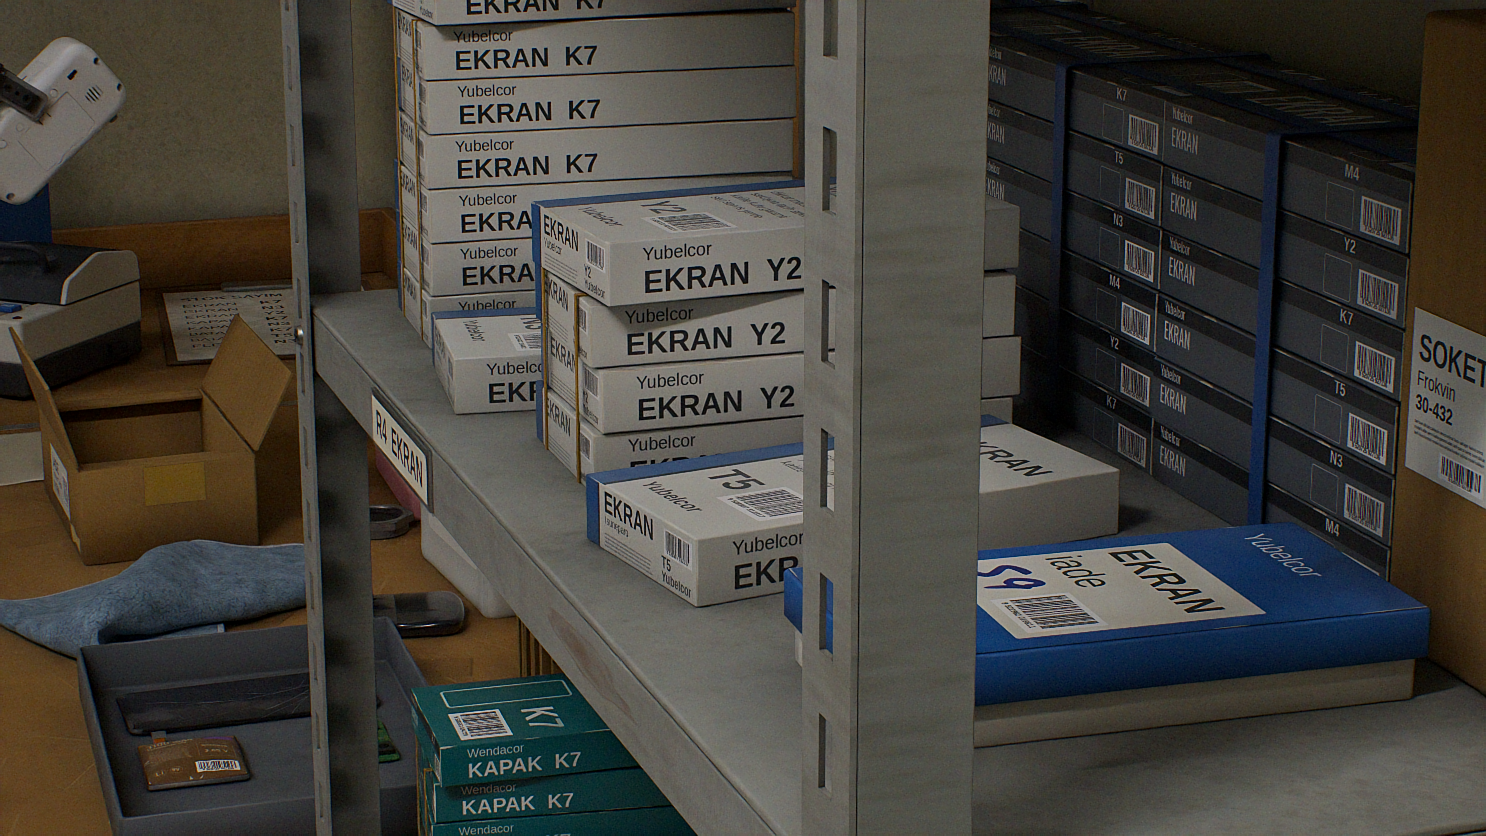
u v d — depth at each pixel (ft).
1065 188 4.016
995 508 3.493
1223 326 3.595
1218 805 2.764
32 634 6.525
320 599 4.935
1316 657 2.976
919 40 2.324
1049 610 2.995
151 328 9.549
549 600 3.466
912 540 2.438
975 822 2.725
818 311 2.446
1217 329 3.611
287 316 9.639
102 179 10.057
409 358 4.468
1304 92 3.751
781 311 3.777
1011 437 3.712
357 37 10.226
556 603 3.435
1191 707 2.961
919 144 2.347
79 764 5.873
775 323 3.778
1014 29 4.318
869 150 2.334
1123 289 3.861
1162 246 3.743
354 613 5.081
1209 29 4.542
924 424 2.414
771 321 3.776
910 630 2.459
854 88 2.320
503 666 6.426
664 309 3.726
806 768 2.581
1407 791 2.796
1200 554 3.176
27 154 7.398
